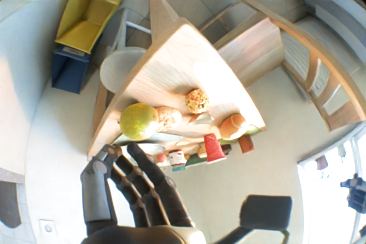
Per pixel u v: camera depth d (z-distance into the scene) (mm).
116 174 128
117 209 511
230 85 217
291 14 489
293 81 640
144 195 115
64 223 264
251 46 434
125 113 182
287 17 533
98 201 56
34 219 144
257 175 746
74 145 494
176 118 257
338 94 357
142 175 130
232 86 221
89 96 664
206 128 413
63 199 328
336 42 248
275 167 668
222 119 368
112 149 117
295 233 378
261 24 322
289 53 586
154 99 213
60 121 467
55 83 454
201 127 393
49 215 225
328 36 292
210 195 966
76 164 464
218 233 803
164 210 96
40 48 209
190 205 886
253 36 382
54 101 461
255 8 325
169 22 168
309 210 420
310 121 534
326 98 272
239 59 508
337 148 343
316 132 492
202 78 188
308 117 548
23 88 185
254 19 335
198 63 157
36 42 160
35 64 223
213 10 583
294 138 608
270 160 705
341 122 206
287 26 232
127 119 176
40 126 360
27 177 217
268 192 654
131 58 414
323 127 454
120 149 133
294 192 518
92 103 667
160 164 663
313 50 188
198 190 1036
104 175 78
